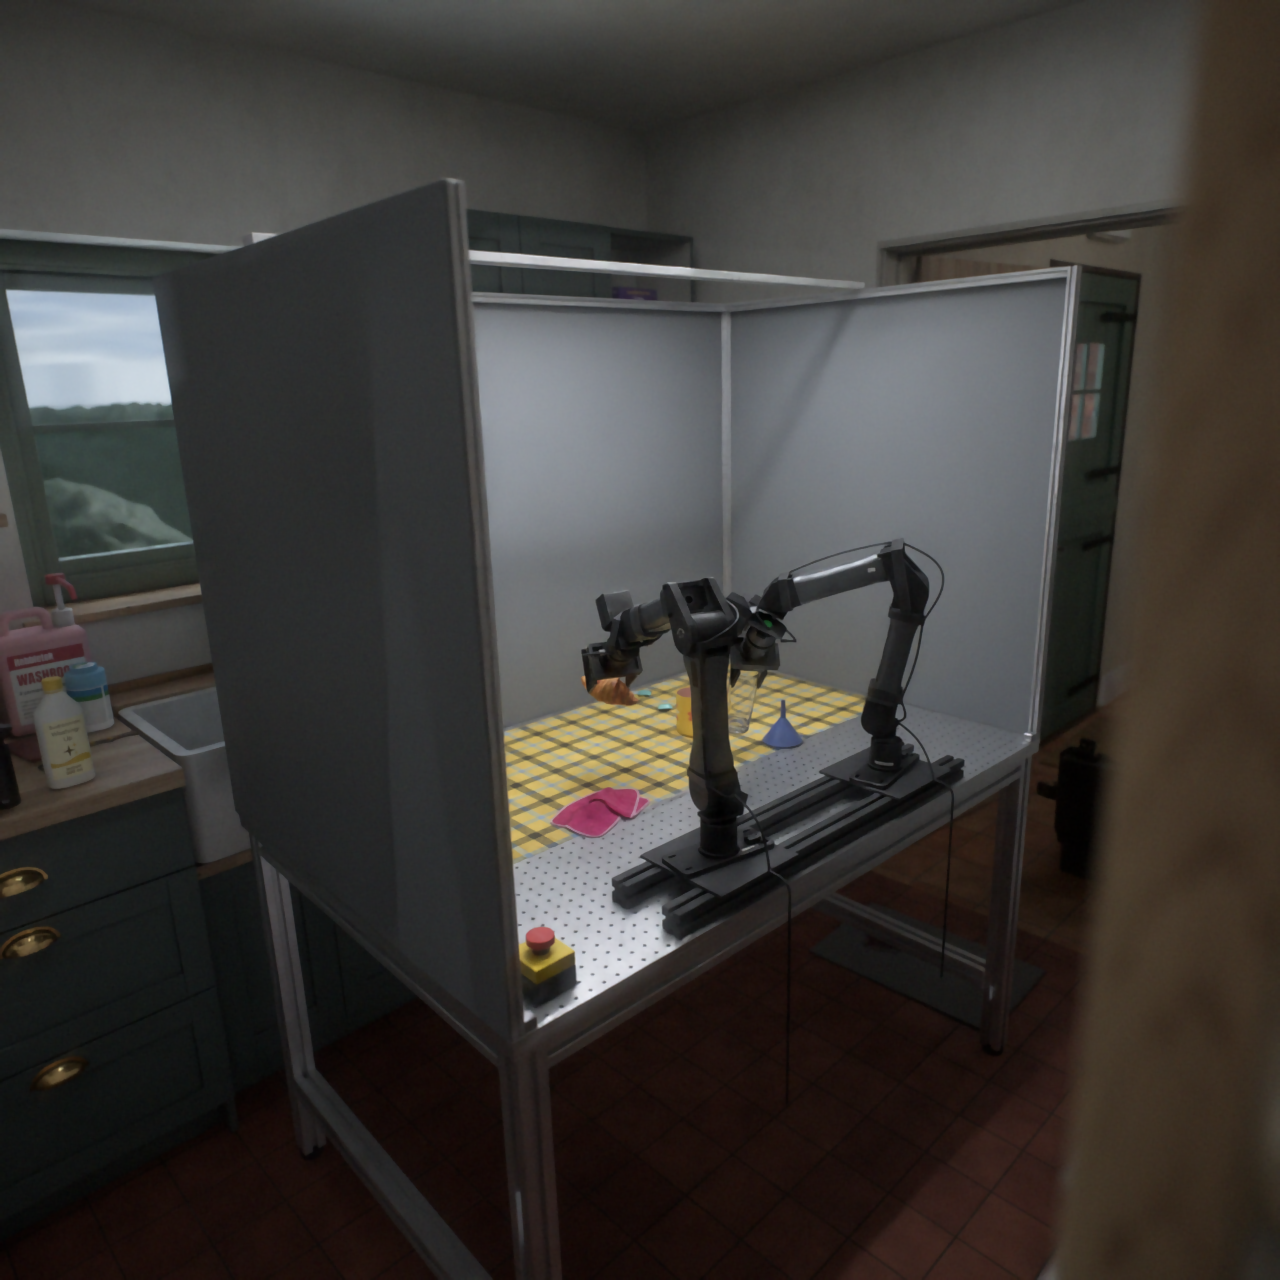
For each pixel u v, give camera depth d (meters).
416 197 0.966
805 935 2.866
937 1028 2.441
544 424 2.226
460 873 1.198
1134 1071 0.258
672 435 2.514
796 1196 1.952
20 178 2.074
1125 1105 0.262
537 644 2.329
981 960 2.348
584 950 1.385
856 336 2.281
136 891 1.904
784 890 1.547
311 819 1.565
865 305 2.246
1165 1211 0.260
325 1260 1.840
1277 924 0.225
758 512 2.623
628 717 2.347
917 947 2.453
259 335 1.329
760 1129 2.129
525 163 2.969
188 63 2.265
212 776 2.014
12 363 2.263
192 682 2.439
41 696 2.109
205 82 2.298
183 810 1.943
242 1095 2.281
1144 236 4.143
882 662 1.800
